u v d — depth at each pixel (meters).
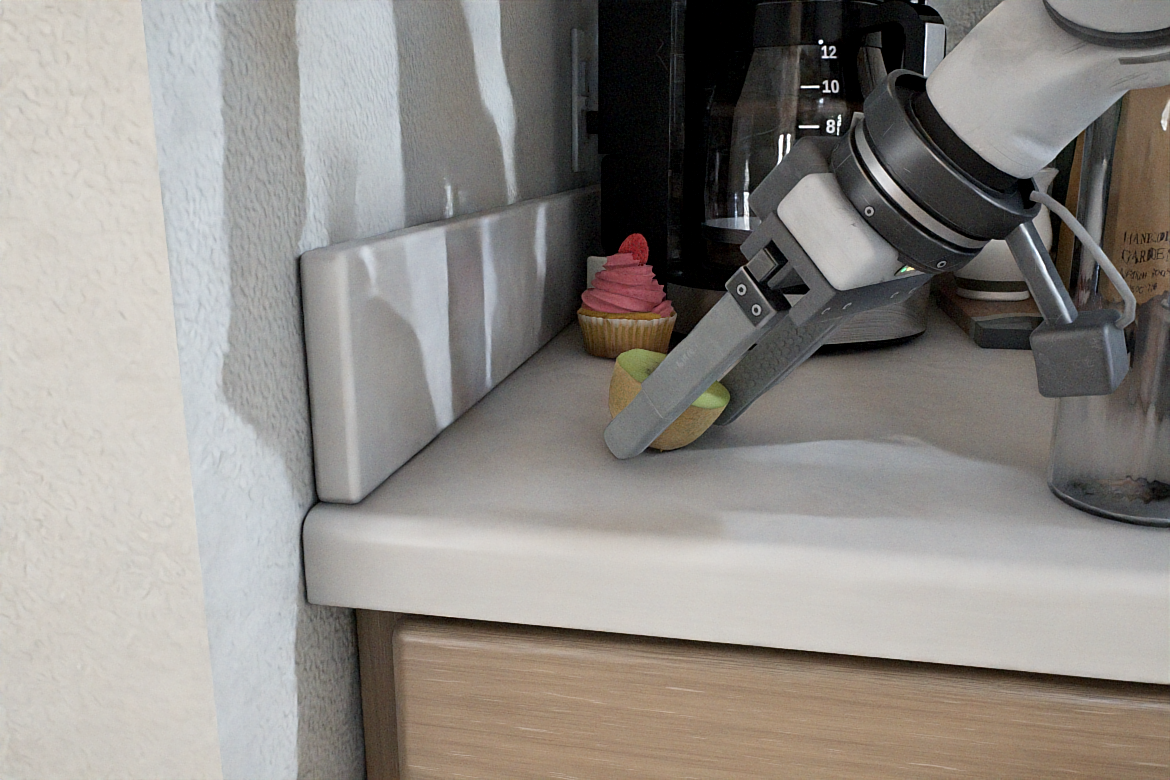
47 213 0.291
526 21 0.663
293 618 0.374
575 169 0.824
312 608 0.389
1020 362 0.626
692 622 0.351
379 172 0.434
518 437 0.470
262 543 0.348
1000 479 0.410
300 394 0.371
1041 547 0.342
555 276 0.695
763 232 0.350
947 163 0.310
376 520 0.371
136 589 0.318
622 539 0.353
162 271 0.288
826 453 0.445
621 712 0.388
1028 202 0.348
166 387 0.297
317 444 0.377
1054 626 0.325
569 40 0.795
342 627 0.417
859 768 0.373
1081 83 0.295
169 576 0.314
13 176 0.290
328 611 0.403
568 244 0.733
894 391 0.554
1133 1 0.267
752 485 0.404
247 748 0.344
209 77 0.303
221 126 0.311
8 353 0.306
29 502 0.318
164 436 0.302
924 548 0.341
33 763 0.344
